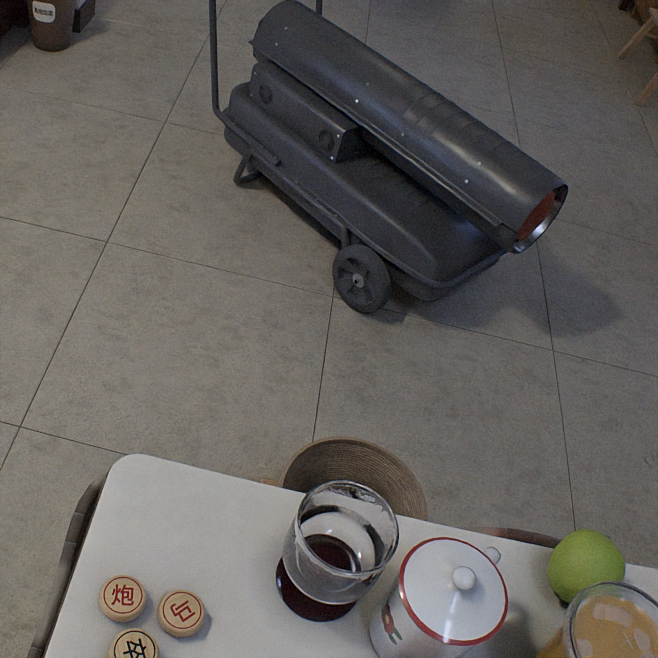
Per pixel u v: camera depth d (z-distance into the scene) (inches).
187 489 27.68
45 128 90.23
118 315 71.24
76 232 78.30
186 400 65.64
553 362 75.50
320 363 70.84
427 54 120.08
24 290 71.64
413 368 72.13
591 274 86.64
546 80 121.11
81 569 24.93
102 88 98.21
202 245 79.76
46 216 79.34
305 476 49.25
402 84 71.20
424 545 23.07
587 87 122.22
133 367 67.26
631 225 95.33
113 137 90.90
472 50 124.18
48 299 71.31
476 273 75.69
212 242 80.32
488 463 65.57
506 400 71.01
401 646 22.70
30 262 74.32
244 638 24.11
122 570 25.13
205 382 67.31
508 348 75.94
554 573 25.78
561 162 103.32
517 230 63.98
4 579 52.20
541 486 64.60
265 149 80.13
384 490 49.45
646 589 27.21
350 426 66.28
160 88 100.22
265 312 74.37
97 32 108.71
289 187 80.07
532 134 107.44
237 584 25.39
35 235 77.08
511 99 114.16
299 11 78.65
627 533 62.26
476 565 22.61
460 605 21.57
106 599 23.79
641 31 128.47
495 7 140.04
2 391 63.34
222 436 63.60
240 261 78.92
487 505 62.49
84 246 77.03
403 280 72.93
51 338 68.12
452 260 70.73
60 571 26.30
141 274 75.45
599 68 128.83
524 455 66.73
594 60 130.93
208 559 25.88
